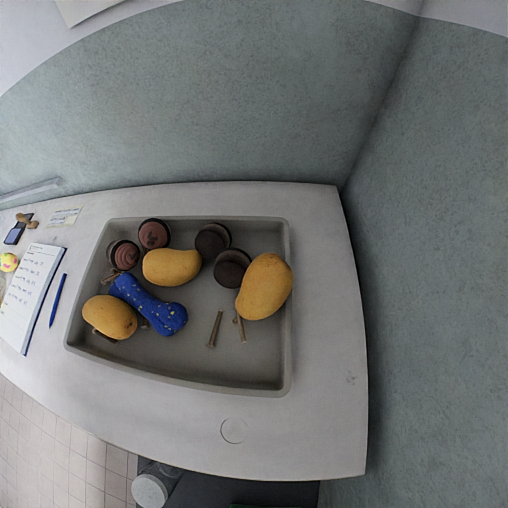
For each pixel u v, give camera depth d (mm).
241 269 261
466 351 107
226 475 180
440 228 154
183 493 257
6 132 242
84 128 290
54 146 316
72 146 326
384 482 141
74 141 315
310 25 150
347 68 193
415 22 106
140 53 183
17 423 723
